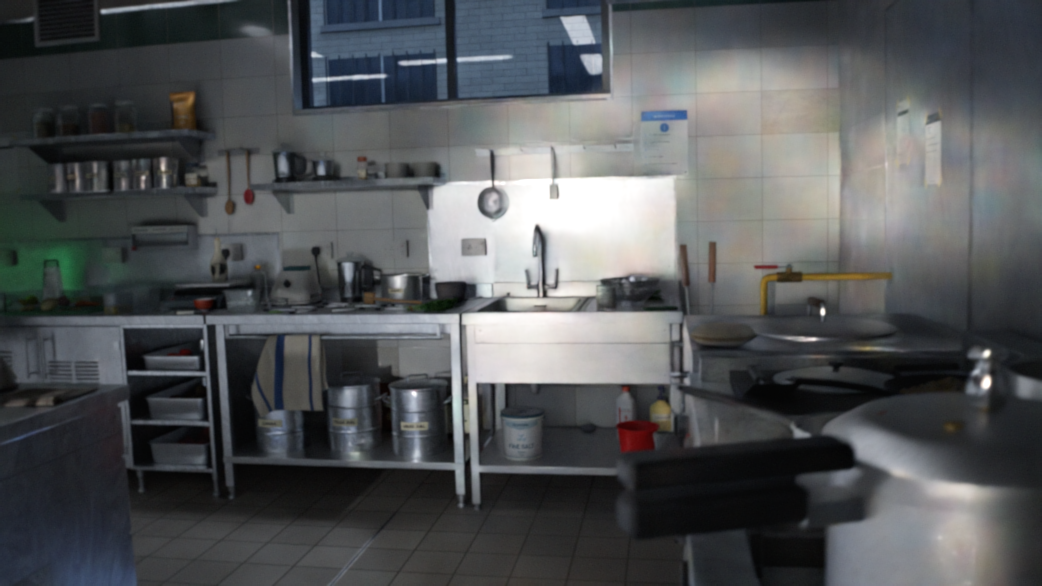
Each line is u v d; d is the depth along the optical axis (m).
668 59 3.977
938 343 2.117
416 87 7.479
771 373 2.002
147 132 4.156
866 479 0.639
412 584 2.891
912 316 2.658
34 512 1.788
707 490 0.640
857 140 3.533
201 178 4.420
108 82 4.458
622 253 4.099
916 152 2.705
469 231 4.212
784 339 2.260
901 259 2.901
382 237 4.289
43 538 1.813
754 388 1.726
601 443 3.895
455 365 3.603
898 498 0.614
